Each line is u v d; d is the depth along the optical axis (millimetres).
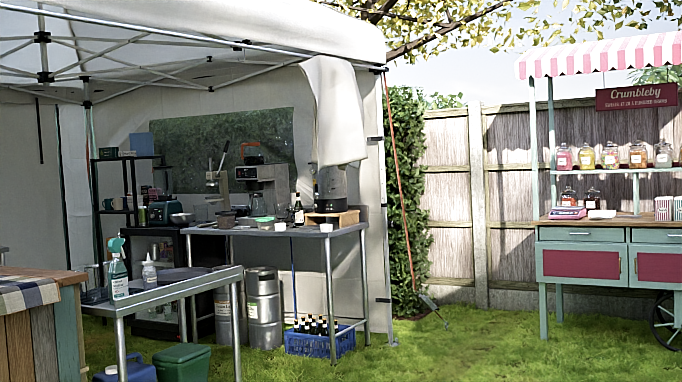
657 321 4829
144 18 2683
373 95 4620
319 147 3781
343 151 3912
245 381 4023
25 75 4164
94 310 2732
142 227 5085
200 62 5375
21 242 5573
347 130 3925
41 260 5731
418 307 5579
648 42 4085
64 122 5939
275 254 5207
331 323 4212
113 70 4489
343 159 3909
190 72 5562
